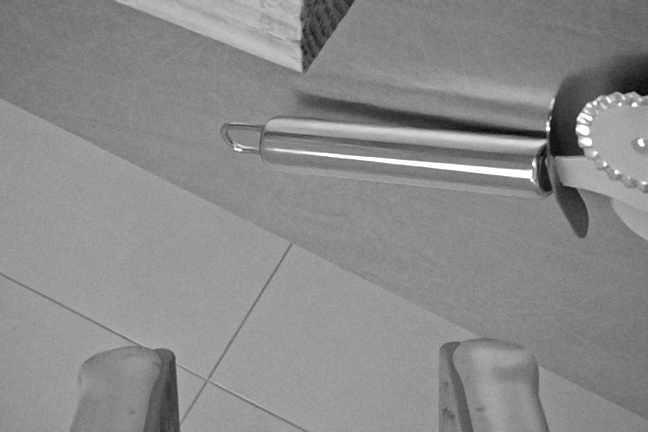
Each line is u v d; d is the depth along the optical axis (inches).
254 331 84.27
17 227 86.07
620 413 83.76
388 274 27.17
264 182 26.80
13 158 88.11
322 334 84.52
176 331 83.89
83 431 8.68
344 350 84.17
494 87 22.13
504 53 21.50
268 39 17.27
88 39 26.01
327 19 17.49
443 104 22.95
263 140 24.18
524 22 20.85
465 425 8.64
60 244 85.79
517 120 22.44
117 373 9.08
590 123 21.06
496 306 26.35
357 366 83.79
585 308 25.18
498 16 21.00
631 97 20.43
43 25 26.32
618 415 83.70
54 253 85.50
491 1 20.84
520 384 8.99
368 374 83.62
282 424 81.86
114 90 26.81
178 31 24.65
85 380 9.11
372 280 27.57
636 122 20.69
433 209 25.07
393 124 23.87
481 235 24.99
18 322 83.38
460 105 22.78
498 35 21.28
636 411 26.78
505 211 24.21
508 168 22.15
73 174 87.94
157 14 17.87
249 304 85.01
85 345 83.07
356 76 23.40
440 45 21.99
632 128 20.80
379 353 84.26
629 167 21.36
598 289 24.62
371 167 23.30
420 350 84.55
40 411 81.11
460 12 21.29
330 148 23.58
